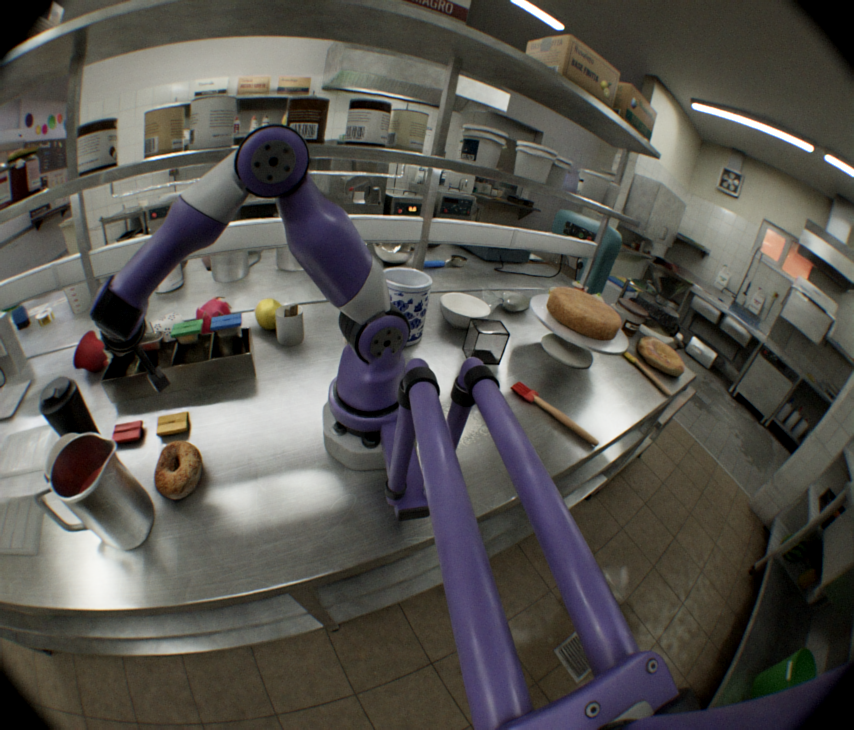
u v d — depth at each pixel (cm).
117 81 112.0
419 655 82.2
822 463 90.1
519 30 195.8
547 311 79.9
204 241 20.7
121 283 18.0
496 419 17.4
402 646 84.4
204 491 36.3
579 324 71.4
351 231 27.8
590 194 99.7
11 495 17.8
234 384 54.6
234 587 27.4
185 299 76.5
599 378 78.8
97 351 44.1
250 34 38.5
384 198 274.8
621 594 104.1
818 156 88.7
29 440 27.0
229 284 87.4
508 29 199.6
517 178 74.2
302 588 32.1
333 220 25.8
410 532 39.2
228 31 34.0
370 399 40.5
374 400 40.7
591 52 55.8
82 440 23.3
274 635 64.3
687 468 174.8
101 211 183.7
